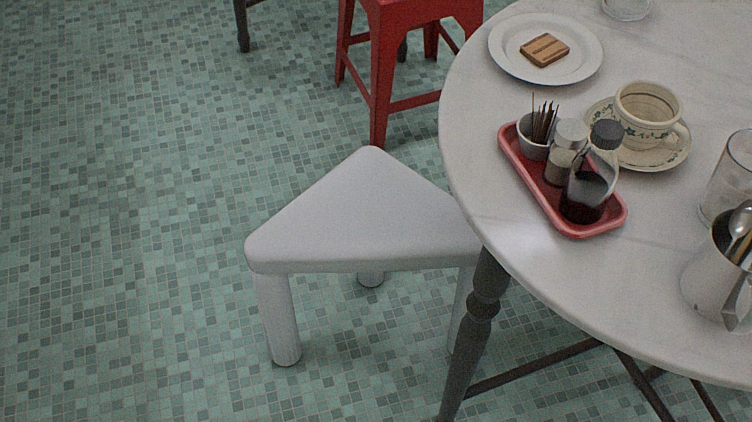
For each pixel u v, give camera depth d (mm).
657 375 1452
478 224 852
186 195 1857
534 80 982
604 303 782
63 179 1893
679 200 873
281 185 1877
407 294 1666
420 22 1682
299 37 2266
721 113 970
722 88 1002
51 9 2367
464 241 1228
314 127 2012
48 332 1605
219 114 2046
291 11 2352
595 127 753
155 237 1772
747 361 737
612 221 828
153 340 1592
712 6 1123
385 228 1245
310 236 1234
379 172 1326
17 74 2161
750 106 979
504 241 835
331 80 2136
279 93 2101
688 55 1047
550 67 1017
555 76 988
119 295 1666
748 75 1019
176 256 1736
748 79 1014
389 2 1614
